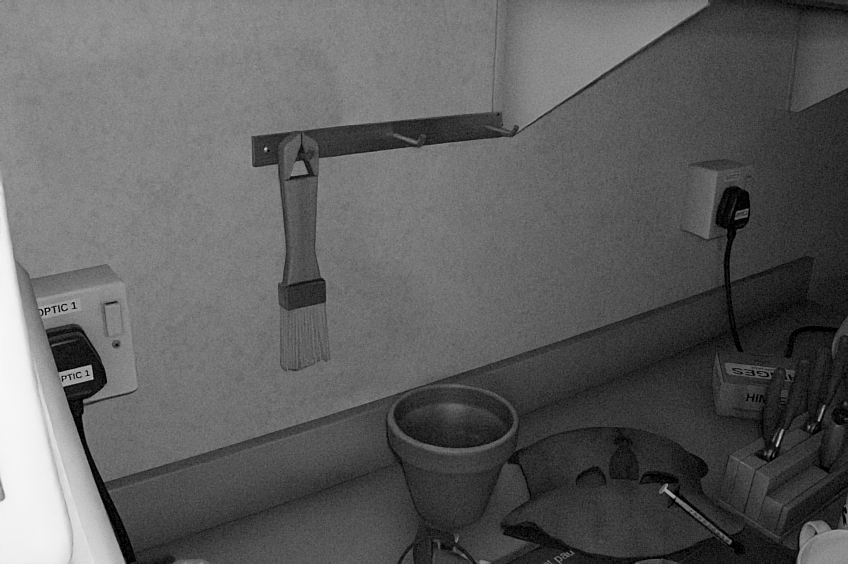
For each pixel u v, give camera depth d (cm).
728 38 89.3
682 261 97.7
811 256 120.5
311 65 59.5
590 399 89.6
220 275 60.9
